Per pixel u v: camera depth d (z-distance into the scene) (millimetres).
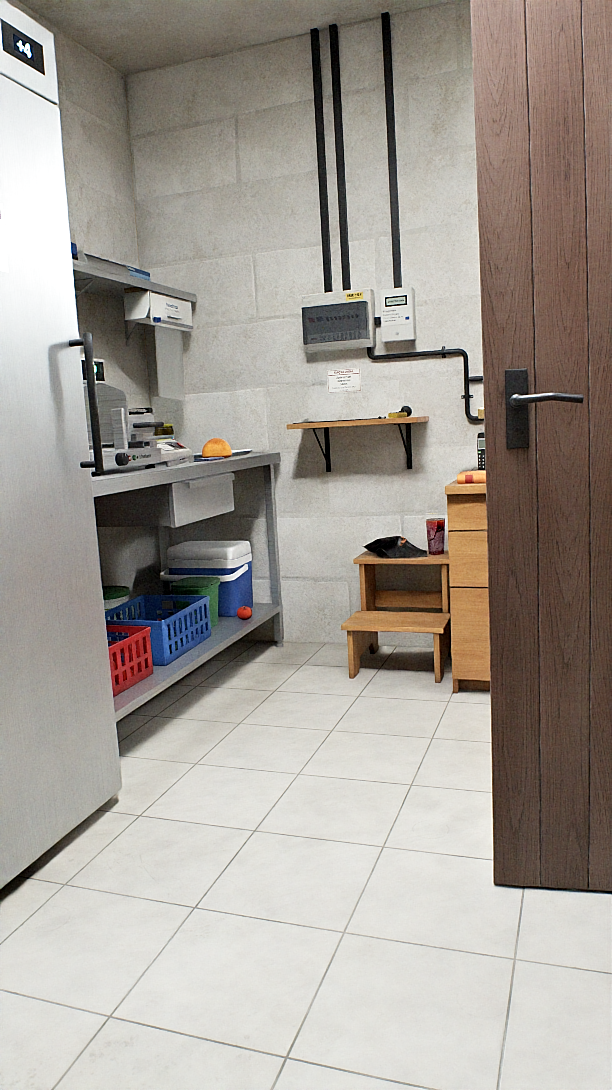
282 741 2512
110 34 3093
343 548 3490
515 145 1428
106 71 3338
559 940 1478
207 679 3179
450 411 3243
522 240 1451
